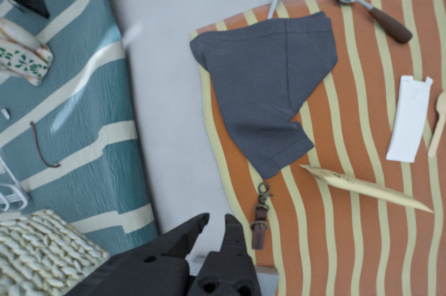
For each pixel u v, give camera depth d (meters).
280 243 0.195
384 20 0.134
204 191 0.203
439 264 0.165
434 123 0.147
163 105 0.197
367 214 0.173
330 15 0.150
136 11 0.186
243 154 0.187
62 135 0.228
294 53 0.153
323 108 0.167
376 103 0.156
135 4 0.185
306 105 0.169
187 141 0.198
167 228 0.221
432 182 0.155
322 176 0.122
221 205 0.202
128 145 0.187
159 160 0.208
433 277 0.168
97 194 0.229
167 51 0.188
